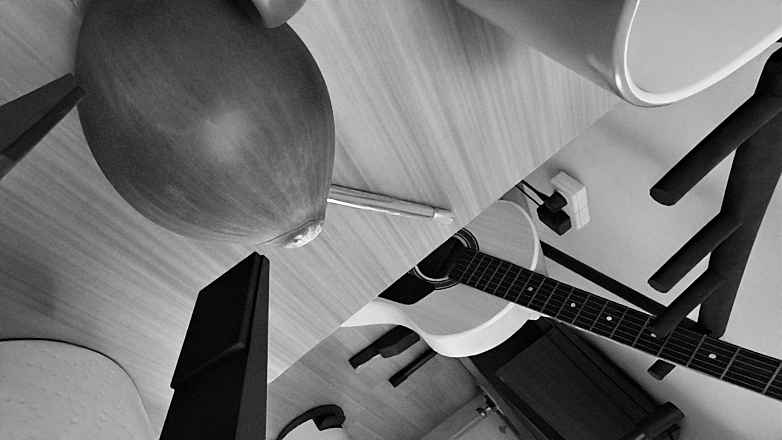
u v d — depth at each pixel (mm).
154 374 293
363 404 2083
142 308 259
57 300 235
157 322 270
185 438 99
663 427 1048
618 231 1176
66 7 169
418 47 235
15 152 86
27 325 237
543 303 828
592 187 1131
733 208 596
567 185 1169
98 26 147
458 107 268
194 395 108
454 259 1033
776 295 907
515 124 296
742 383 687
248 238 166
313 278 302
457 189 309
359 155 259
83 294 239
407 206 288
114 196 215
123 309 254
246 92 140
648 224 1051
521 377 2037
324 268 300
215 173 144
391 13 219
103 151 150
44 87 98
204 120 138
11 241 209
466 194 315
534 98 289
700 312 824
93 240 224
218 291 129
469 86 263
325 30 211
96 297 243
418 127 265
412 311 926
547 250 1059
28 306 231
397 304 945
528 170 328
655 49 189
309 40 210
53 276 227
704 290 709
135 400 268
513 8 174
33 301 230
